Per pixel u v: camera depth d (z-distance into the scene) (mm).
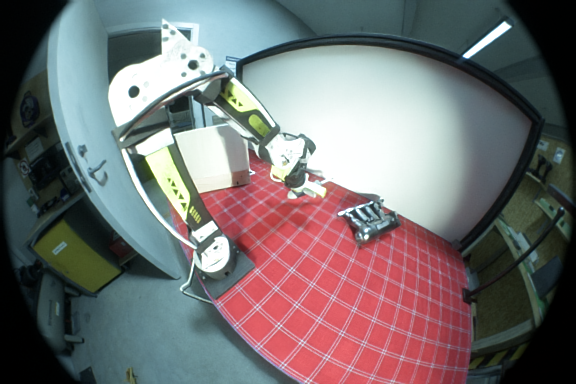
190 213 151
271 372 308
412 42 151
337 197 580
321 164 686
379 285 256
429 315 133
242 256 316
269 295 250
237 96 128
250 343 150
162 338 285
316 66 444
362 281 274
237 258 309
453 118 198
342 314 208
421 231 399
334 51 360
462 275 172
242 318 195
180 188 127
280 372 312
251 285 266
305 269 313
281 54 497
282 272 303
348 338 157
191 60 71
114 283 372
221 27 680
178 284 678
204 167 463
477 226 192
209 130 400
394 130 385
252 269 298
